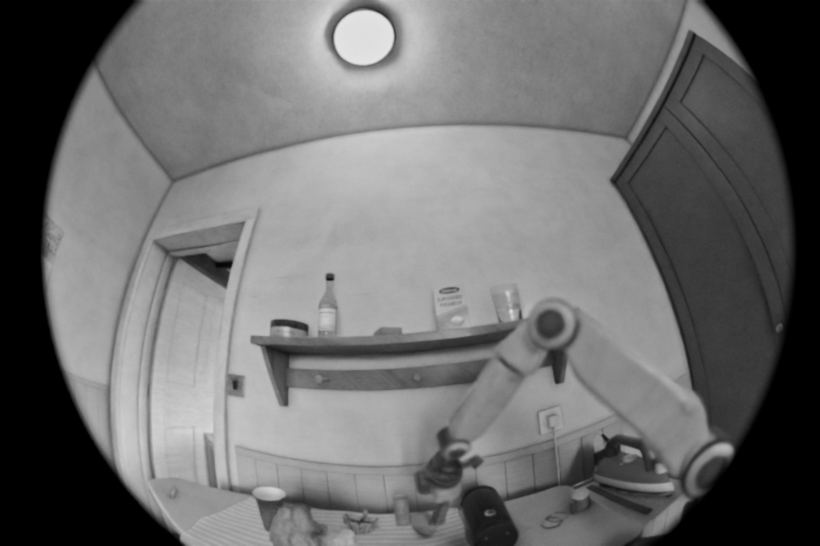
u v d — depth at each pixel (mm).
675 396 145
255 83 977
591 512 260
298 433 638
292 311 862
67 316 375
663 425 141
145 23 384
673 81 553
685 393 139
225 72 862
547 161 1239
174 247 1167
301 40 848
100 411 406
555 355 713
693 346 618
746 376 294
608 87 1090
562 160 1249
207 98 947
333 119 1286
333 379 724
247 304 874
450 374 729
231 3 566
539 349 280
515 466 567
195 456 905
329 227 1049
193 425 1021
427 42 951
